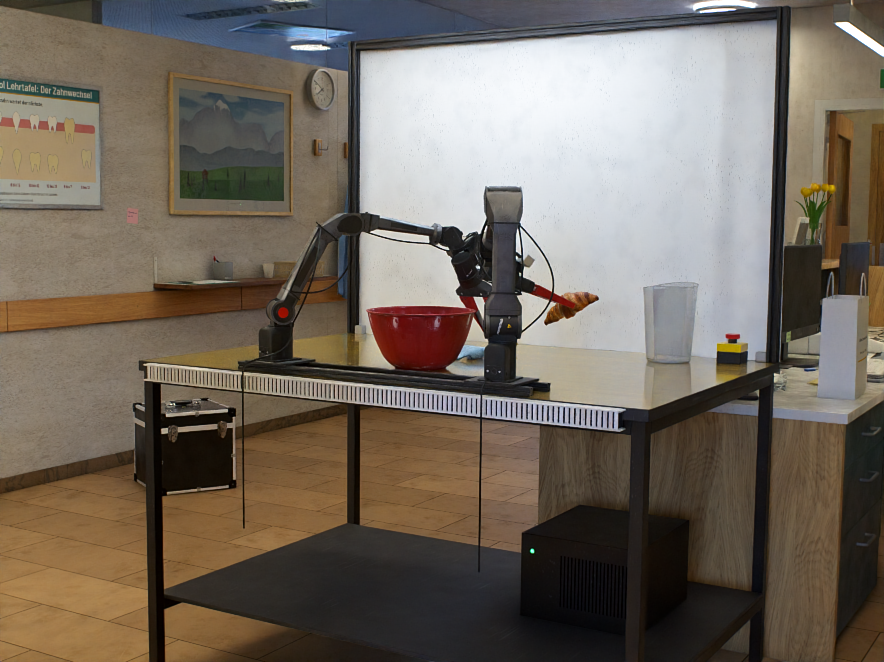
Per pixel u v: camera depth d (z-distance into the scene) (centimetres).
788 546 338.7
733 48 328.8
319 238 294.5
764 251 328.8
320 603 319.4
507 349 263.5
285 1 837.7
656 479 357.9
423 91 381.8
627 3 831.9
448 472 595.3
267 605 317.1
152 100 607.3
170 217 623.6
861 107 821.8
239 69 663.9
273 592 328.3
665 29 338.4
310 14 890.7
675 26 336.0
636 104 344.8
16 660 335.6
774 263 324.7
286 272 689.6
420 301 388.6
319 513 509.6
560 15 884.4
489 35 364.2
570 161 357.1
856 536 357.4
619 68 346.9
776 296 324.5
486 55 369.3
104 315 585.1
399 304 392.8
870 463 370.0
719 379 291.3
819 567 334.6
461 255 313.3
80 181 568.4
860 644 355.3
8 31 527.7
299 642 353.7
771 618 342.8
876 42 471.6
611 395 262.8
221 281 634.1
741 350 322.8
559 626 303.0
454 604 319.8
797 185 849.1
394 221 304.7
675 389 273.1
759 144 327.1
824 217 998.6
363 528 397.6
